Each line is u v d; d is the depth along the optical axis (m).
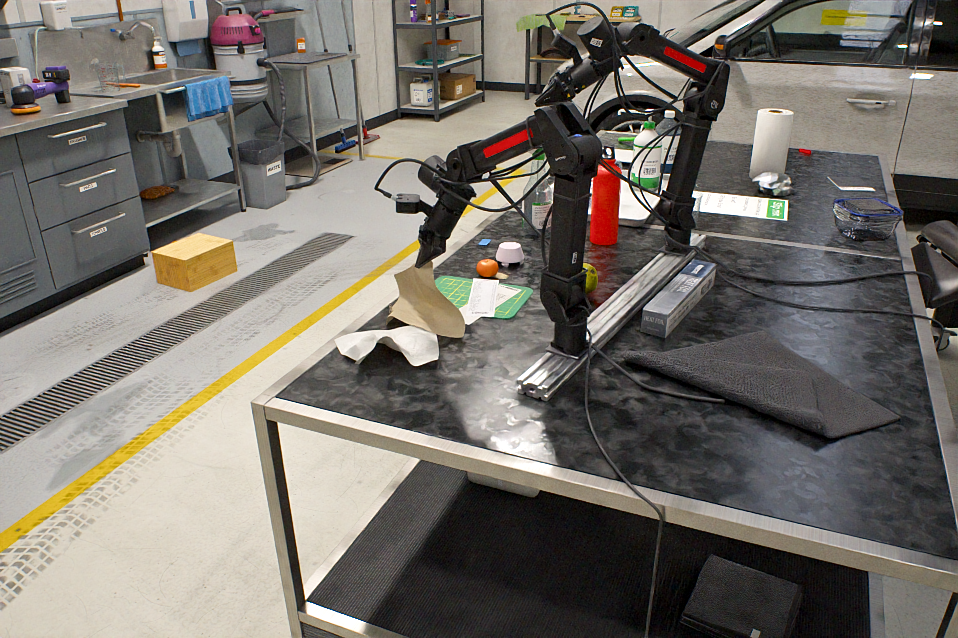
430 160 1.499
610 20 7.865
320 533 2.214
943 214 4.839
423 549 1.704
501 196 5.228
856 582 1.596
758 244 2.028
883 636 1.466
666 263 1.828
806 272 1.850
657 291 1.744
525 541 1.725
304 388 1.376
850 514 1.055
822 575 1.618
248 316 3.541
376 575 1.634
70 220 3.594
